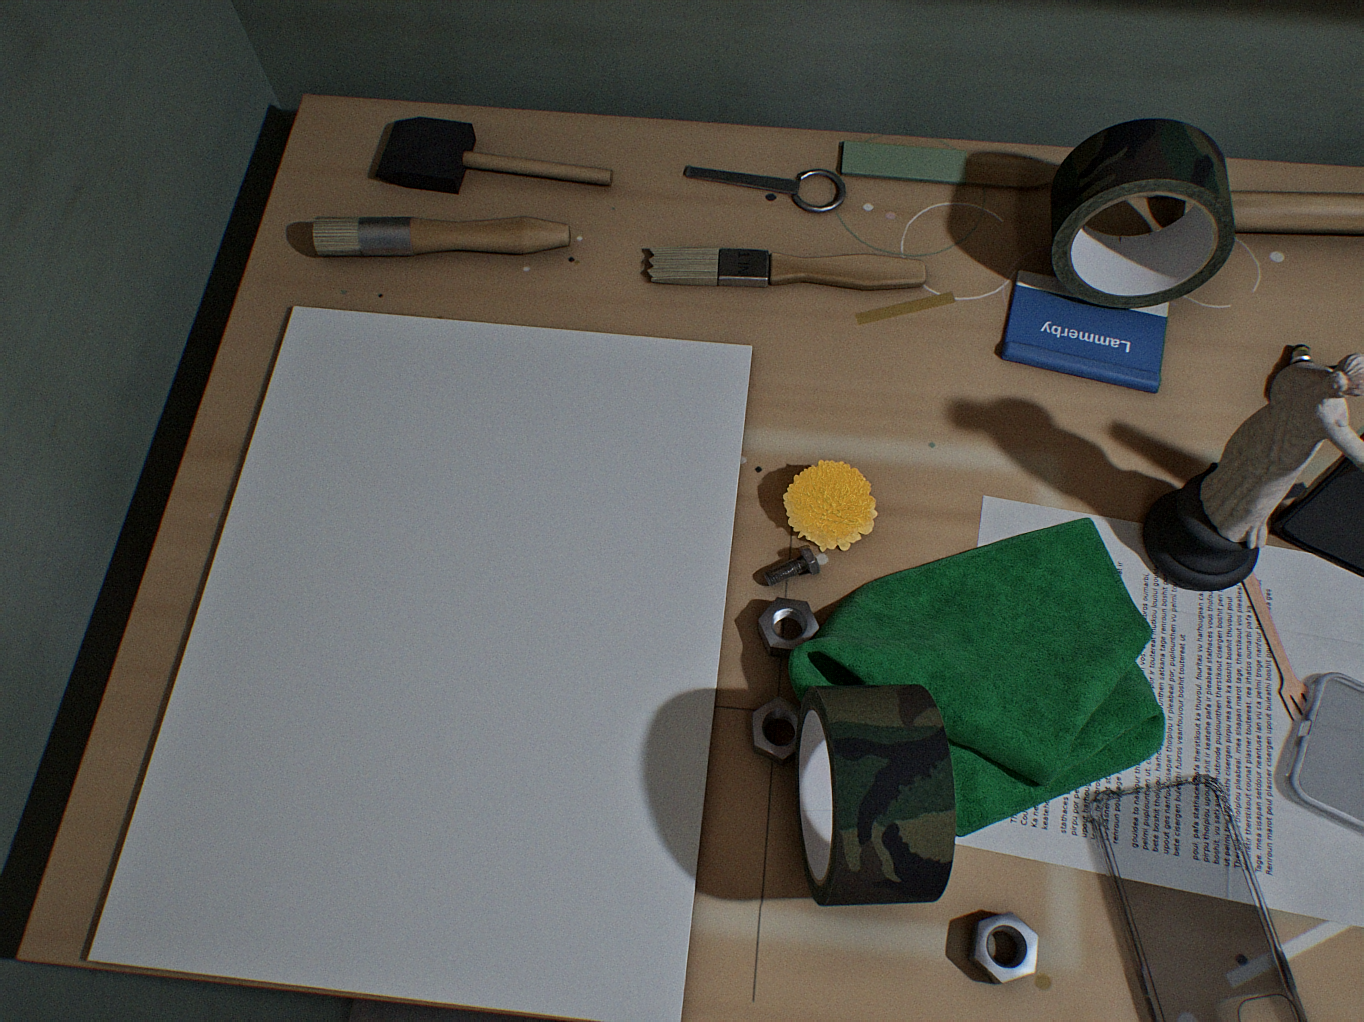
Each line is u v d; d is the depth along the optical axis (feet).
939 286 2.430
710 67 2.634
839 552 2.166
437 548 2.153
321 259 2.470
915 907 1.889
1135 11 2.385
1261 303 2.406
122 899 1.882
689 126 2.628
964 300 2.414
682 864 1.902
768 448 2.264
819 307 2.409
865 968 1.848
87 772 1.993
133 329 2.313
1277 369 2.335
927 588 2.125
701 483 2.209
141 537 2.408
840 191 2.526
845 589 2.133
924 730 1.677
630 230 2.500
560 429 2.263
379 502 2.195
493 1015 4.040
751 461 2.251
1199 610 2.110
